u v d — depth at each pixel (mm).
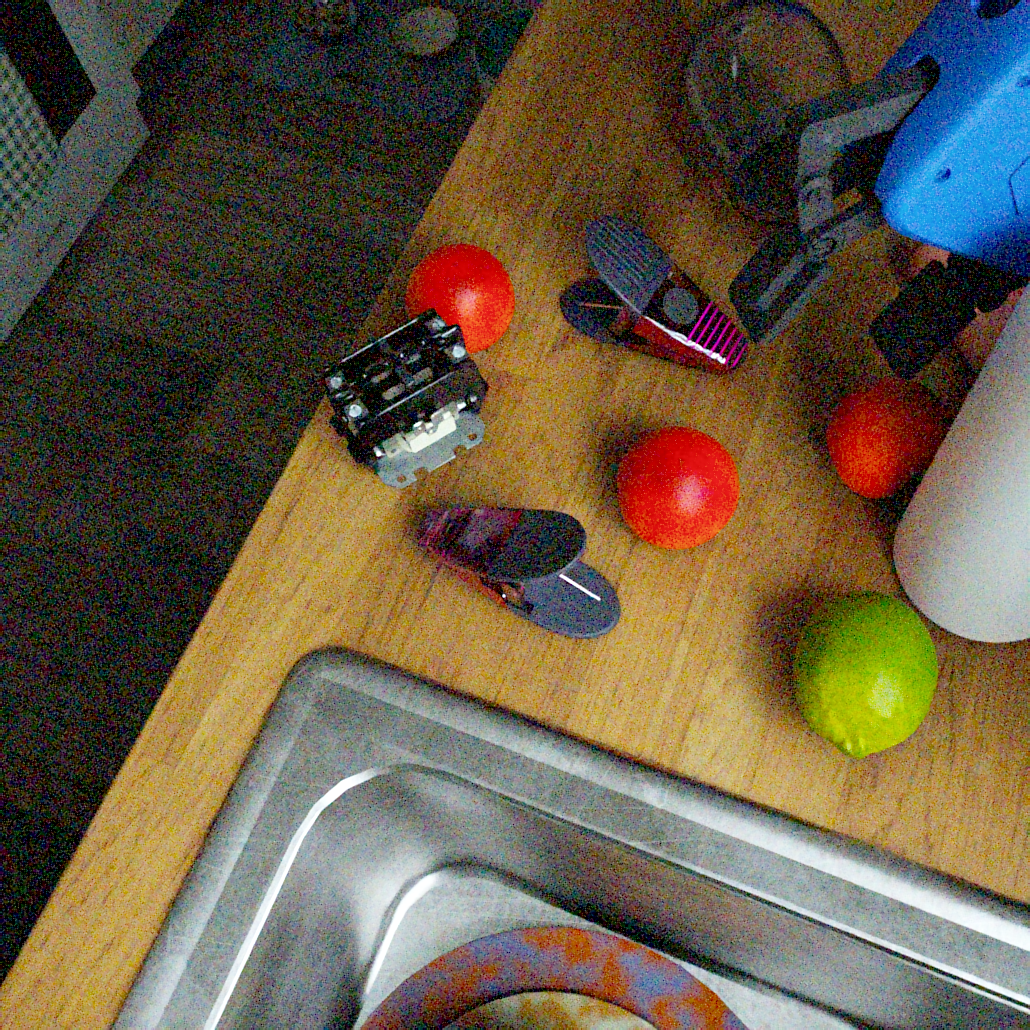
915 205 345
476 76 1948
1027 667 466
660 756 464
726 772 459
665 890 481
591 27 672
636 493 478
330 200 1851
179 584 1546
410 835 554
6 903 884
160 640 1509
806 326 557
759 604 491
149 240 1850
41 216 1700
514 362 564
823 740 461
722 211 596
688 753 464
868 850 436
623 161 620
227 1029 446
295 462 550
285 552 527
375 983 593
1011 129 329
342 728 482
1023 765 448
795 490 515
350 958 566
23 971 450
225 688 498
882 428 466
